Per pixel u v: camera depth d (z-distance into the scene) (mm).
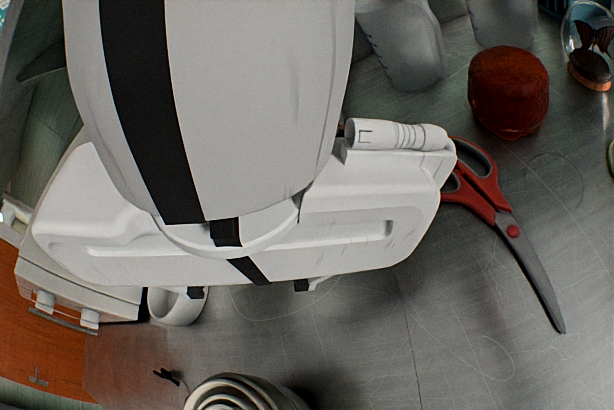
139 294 404
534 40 219
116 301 357
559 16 191
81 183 73
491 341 140
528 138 187
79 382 1002
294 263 119
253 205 55
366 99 343
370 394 168
